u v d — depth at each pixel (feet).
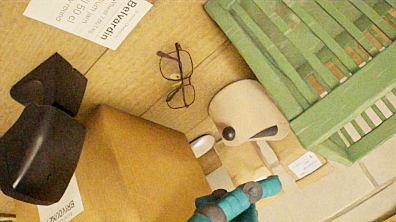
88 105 1.359
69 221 1.300
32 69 1.051
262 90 1.692
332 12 0.822
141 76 1.354
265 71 0.906
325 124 0.758
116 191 1.179
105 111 1.368
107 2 0.969
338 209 2.155
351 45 1.650
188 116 1.814
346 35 1.670
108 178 1.223
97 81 1.260
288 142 1.995
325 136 0.757
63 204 1.351
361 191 2.089
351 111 0.723
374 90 0.697
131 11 1.042
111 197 1.186
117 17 1.037
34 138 0.868
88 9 0.958
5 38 0.894
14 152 0.866
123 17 1.049
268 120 1.523
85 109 1.372
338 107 0.746
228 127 1.568
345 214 2.114
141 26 1.121
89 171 1.303
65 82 1.050
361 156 1.489
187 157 1.761
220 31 1.324
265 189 0.713
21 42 0.937
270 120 1.525
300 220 2.305
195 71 1.488
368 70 0.715
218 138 2.257
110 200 1.185
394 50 0.681
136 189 1.188
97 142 1.321
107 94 1.355
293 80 0.857
